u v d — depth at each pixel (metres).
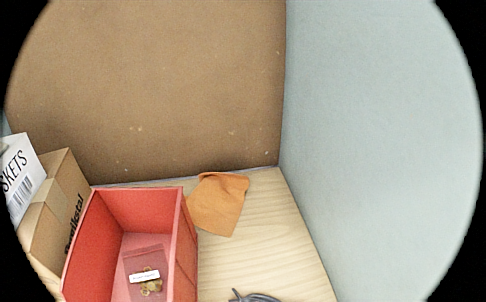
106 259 0.257
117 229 0.320
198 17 0.300
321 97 0.267
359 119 0.195
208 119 0.410
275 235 0.353
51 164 0.250
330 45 0.219
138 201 0.295
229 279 0.287
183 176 0.479
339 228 0.250
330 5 0.193
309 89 0.298
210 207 0.403
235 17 0.310
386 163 0.161
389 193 0.157
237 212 0.396
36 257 0.130
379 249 0.166
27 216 0.160
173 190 0.282
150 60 0.325
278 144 0.474
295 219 0.378
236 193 0.432
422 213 0.115
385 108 0.154
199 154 0.452
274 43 0.347
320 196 0.303
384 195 0.164
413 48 0.105
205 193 0.420
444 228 0.089
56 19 0.223
